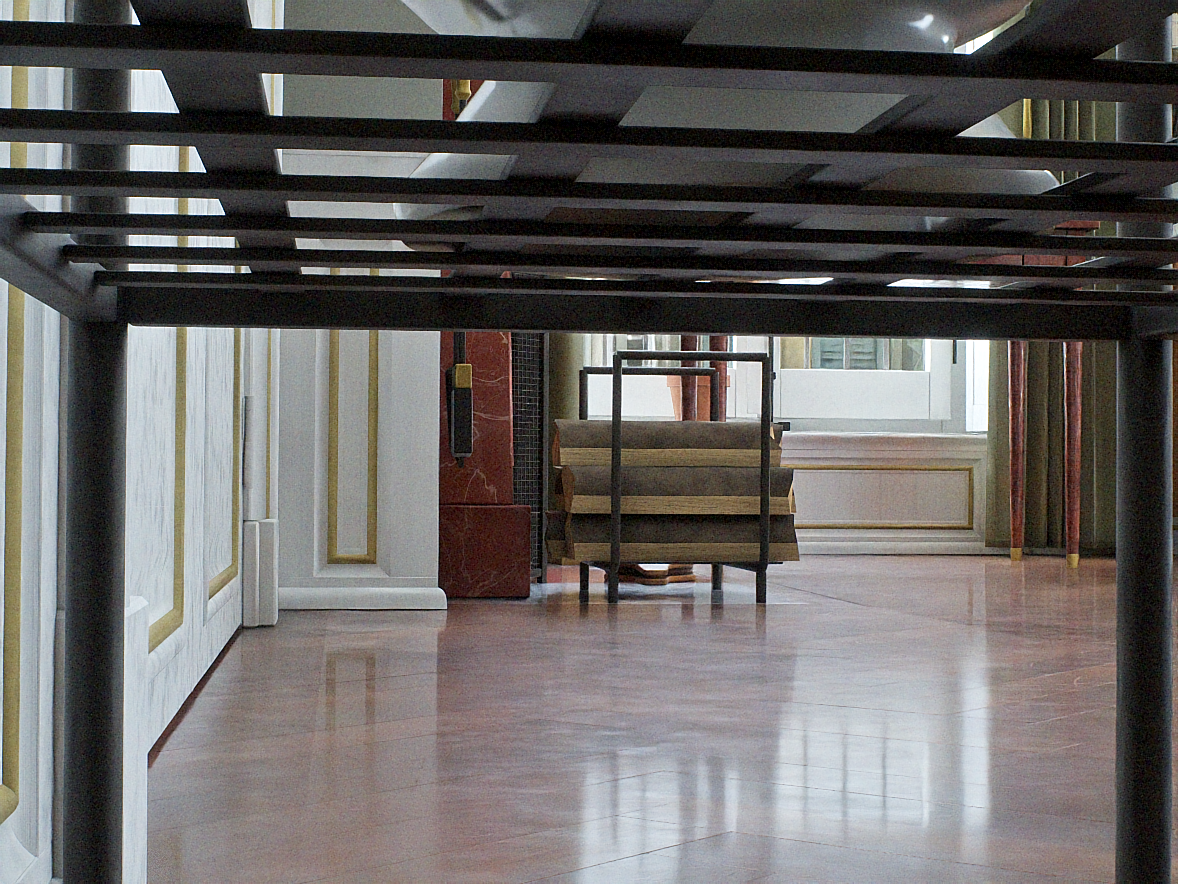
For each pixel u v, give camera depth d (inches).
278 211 15.46
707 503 112.67
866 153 11.82
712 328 22.89
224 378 78.22
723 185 14.77
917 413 203.93
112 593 21.98
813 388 202.58
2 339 25.39
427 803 41.94
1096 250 16.63
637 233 16.07
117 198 22.07
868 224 20.19
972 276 18.80
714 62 9.40
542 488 132.08
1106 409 190.11
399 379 105.03
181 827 38.79
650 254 21.21
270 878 33.90
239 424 85.48
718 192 13.90
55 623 28.29
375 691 64.12
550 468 183.43
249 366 91.08
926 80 9.66
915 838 38.15
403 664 73.49
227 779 45.03
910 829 39.14
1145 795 23.39
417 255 18.05
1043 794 43.63
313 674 69.45
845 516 191.02
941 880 34.13
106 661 21.91
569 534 112.92
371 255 17.99
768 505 111.67
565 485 113.89
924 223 19.49
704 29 15.66
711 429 115.78
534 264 18.19
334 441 104.65
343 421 104.91
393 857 35.89
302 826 39.03
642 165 14.86
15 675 25.73
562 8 16.56
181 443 56.19
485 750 50.24
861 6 16.03
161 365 51.32
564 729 54.67
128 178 13.38
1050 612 105.66
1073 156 11.94
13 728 25.69
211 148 12.52
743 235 16.18
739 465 115.34
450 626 92.81
